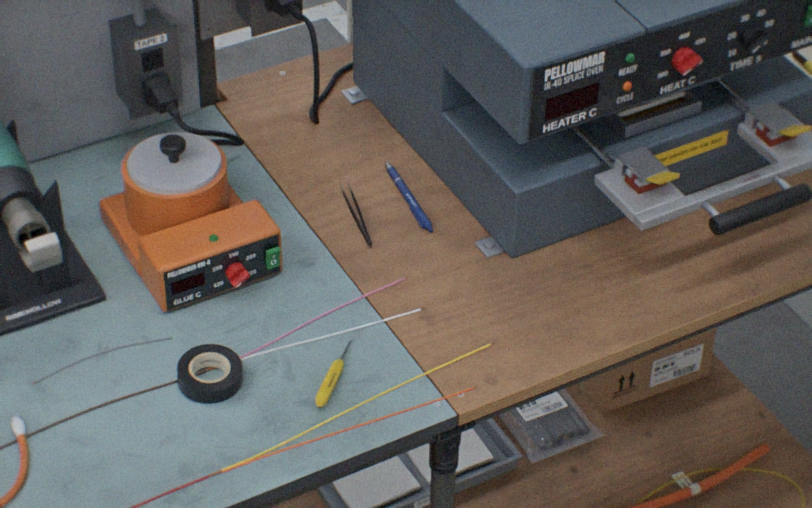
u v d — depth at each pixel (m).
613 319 2.046
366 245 2.135
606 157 2.087
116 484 1.846
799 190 2.037
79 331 2.015
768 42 2.120
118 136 2.284
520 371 1.981
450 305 2.059
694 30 2.043
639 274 2.105
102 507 1.823
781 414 3.197
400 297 2.067
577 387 2.898
